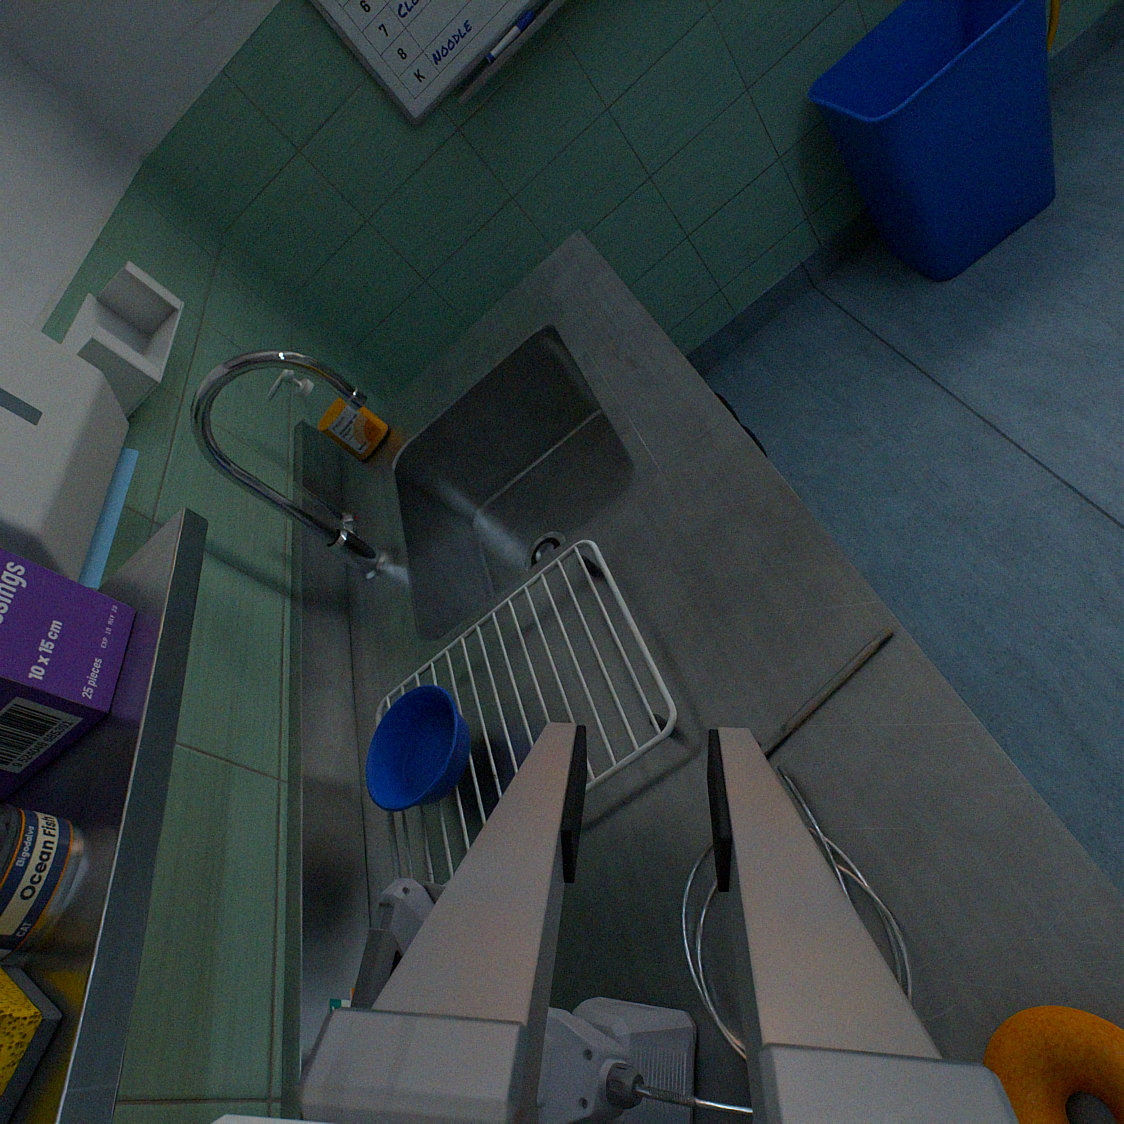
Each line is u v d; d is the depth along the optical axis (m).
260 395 1.347
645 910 0.598
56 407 0.704
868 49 1.748
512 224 1.844
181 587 0.493
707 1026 0.527
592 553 0.848
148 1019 0.569
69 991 0.314
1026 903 0.454
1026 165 1.715
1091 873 0.443
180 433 1.072
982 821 0.489
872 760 0.550
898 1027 0.096
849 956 0.106
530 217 1.845
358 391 0.932
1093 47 1.941
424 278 1.874
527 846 0.129
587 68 1.664
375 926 0.415
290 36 1.489
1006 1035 0.402
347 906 0.759
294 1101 0.602
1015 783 0.488
